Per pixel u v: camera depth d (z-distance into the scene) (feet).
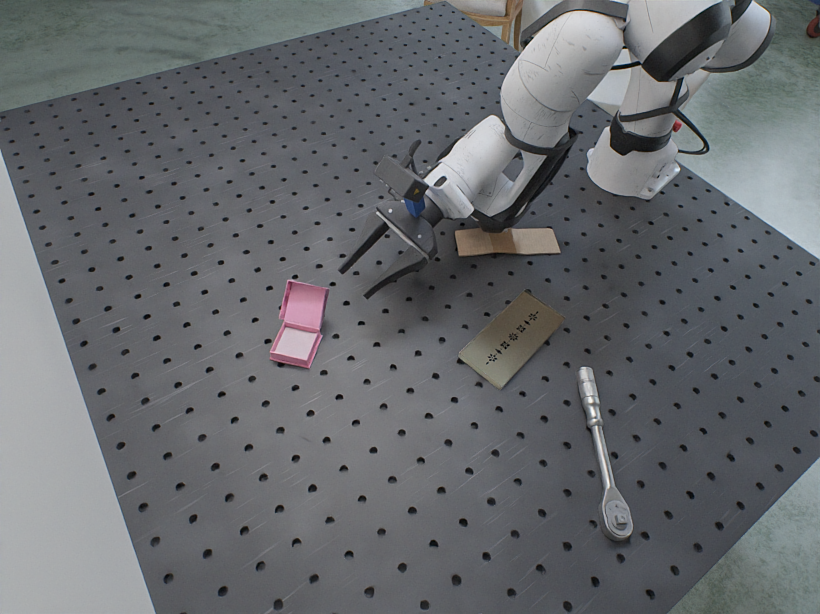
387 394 2.622
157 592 2.043
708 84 9.853
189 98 4.058
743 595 4.566
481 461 2.442
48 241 3.094
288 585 2.085
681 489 2.419
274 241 3.203
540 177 2.646
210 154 3.676
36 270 2.868
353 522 2.244
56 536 1.526
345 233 3.281
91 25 9.788
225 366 2.662
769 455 2.548
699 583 4.603
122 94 4.036
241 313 2.866
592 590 2.141
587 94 2.231
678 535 2.293
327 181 3.568
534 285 3.116
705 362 2.856
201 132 3.810
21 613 1.176
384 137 3.907
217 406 2.528
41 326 2.432
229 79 4.252
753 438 2.598
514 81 2.302
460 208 2.542
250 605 2.036
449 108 4.191
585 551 2.230
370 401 2.593
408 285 3.057
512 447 2.493
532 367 2.769
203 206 3.350
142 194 3.382
